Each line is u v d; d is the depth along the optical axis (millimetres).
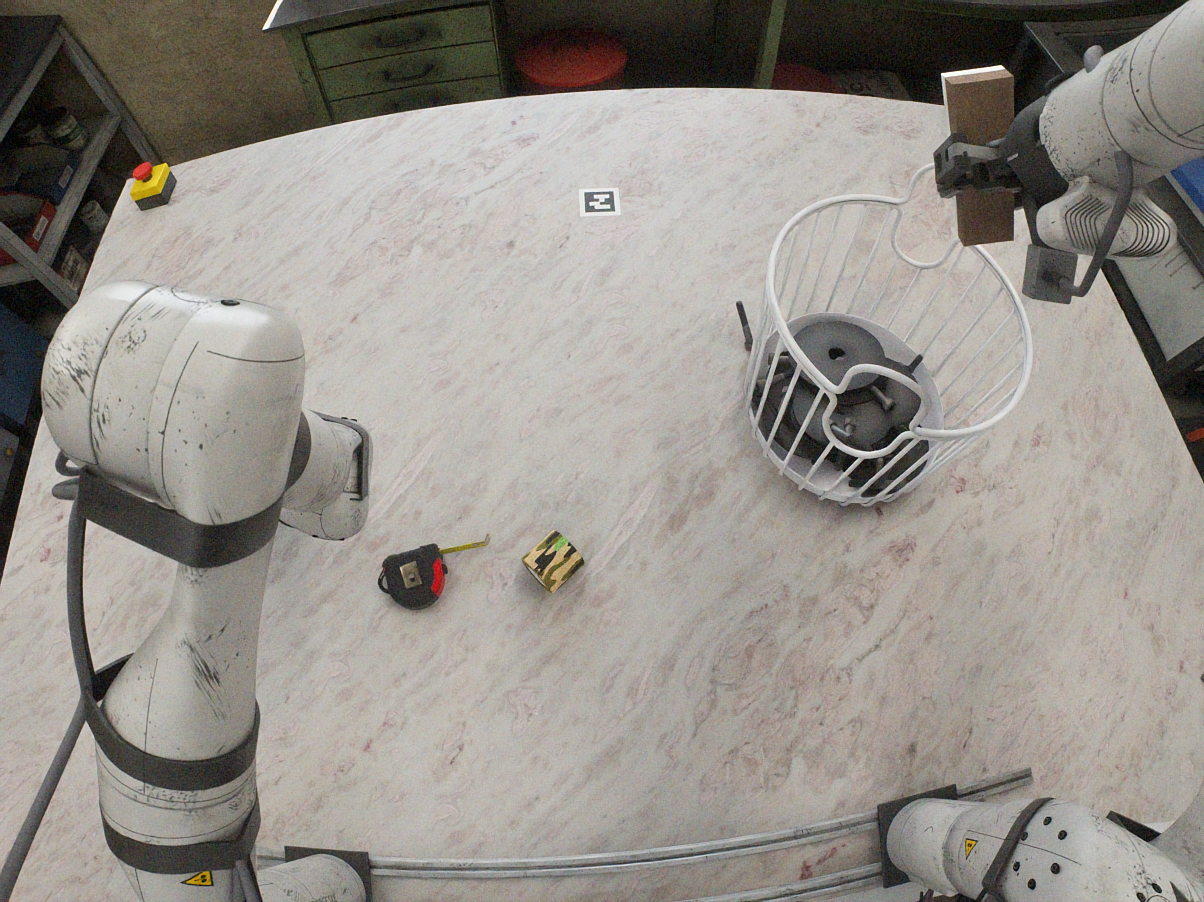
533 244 987
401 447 859
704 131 1088
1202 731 662
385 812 679
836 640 745
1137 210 292
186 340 219
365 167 1079
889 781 673
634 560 793
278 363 243
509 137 1092
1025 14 1294
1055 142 298
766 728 709
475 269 971
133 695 254
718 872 644
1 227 1394
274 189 1073
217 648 258
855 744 694
